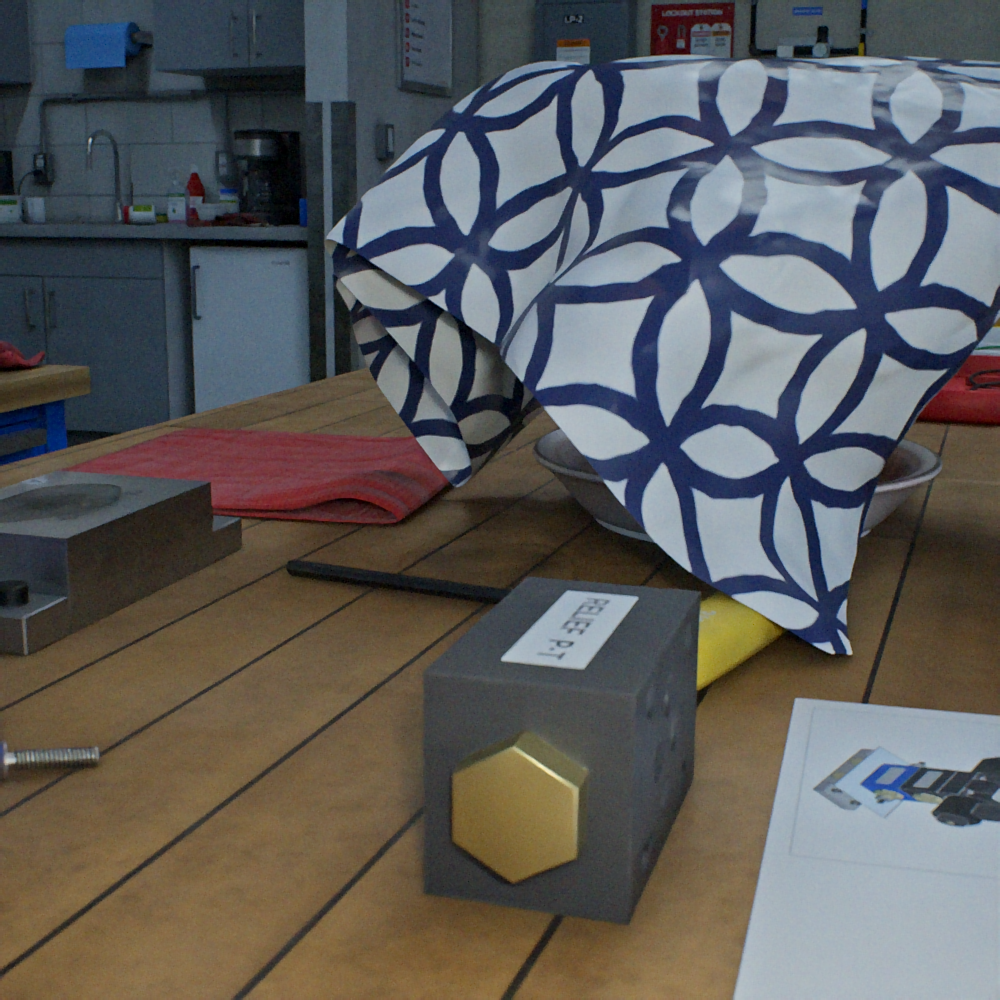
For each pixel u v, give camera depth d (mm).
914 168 419
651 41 5376
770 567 422
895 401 441
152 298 5091
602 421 398
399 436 781
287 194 5226
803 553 438
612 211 436
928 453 578
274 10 4982
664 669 278
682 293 403
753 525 426
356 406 889
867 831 298
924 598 474
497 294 487
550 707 257
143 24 5533
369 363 603
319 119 4610
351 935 256
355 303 560
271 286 4930
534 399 606
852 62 458
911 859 285
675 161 436
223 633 432
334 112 4587
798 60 461
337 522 578
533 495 632
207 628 437
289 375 4975
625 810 256
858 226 408
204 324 5049
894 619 450
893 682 392
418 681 391
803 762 335
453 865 269
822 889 273
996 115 427
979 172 415
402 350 612
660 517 403
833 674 399
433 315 553
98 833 296
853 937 255
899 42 5085
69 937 254
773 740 350
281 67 5063
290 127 5410
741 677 396
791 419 429
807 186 421
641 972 245
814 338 414
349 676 395
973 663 408
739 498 423
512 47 5567
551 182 482
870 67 455
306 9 4551
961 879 277
